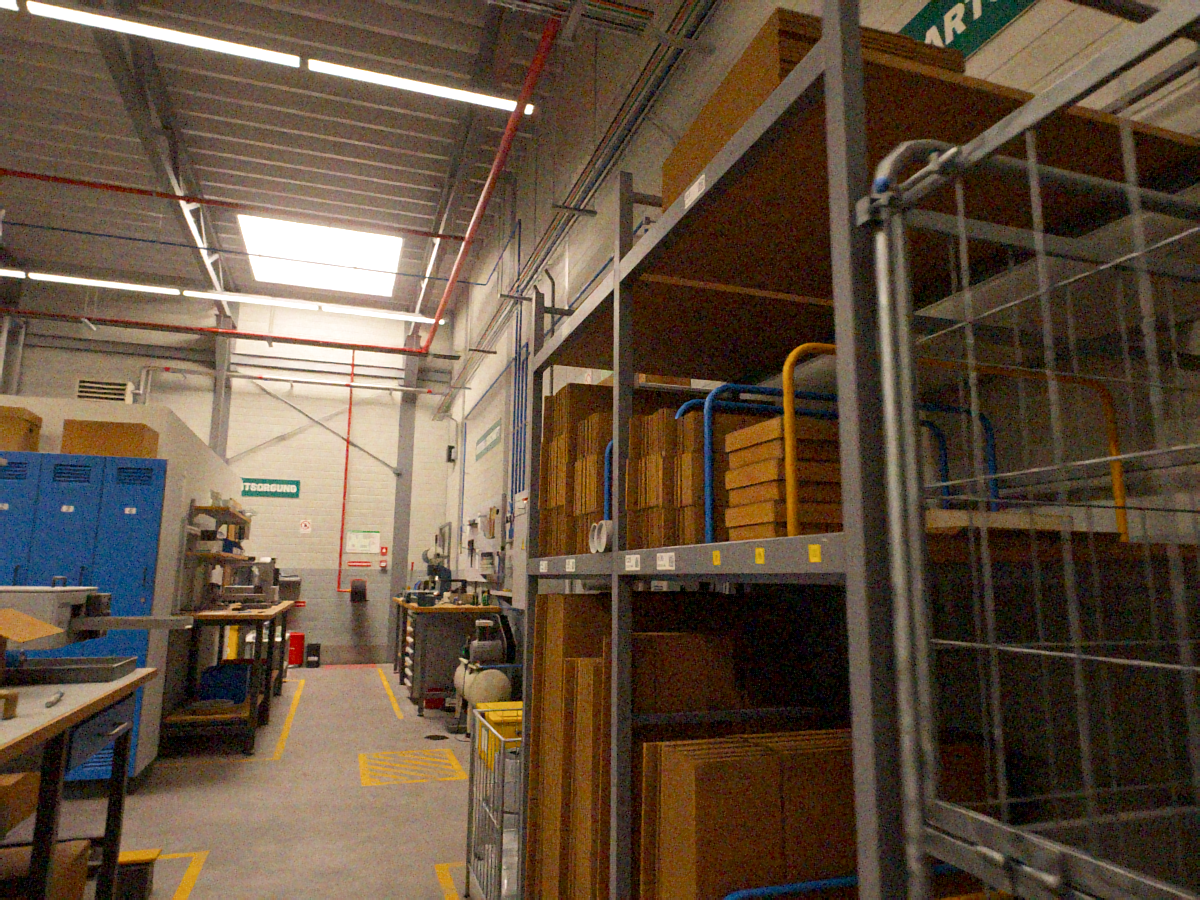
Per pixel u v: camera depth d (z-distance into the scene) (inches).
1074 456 60.73
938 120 46.81
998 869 27.76
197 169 295.22
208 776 174.33
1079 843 58.32
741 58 53.11
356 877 116.95
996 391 68.45
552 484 91.34
